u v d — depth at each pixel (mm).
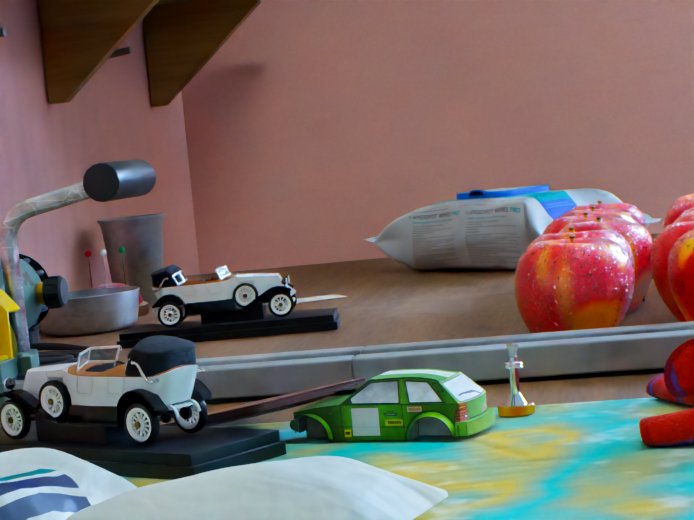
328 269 2106
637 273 1255
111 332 1585
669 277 1092
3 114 1644
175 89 2157
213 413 872
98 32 1743
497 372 995
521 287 1104
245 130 2323
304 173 2315
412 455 798
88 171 1060
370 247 2312
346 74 2275
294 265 2343
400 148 2277
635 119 2196
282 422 937
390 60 2258
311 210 2322
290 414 970
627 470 711
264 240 2346
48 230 1754
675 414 746
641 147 2201
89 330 1573
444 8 2228
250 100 2314
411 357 1006
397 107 2267
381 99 2270
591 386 954
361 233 2311
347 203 2308
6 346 1085
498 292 1567
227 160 2337
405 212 2291
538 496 680
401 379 834
